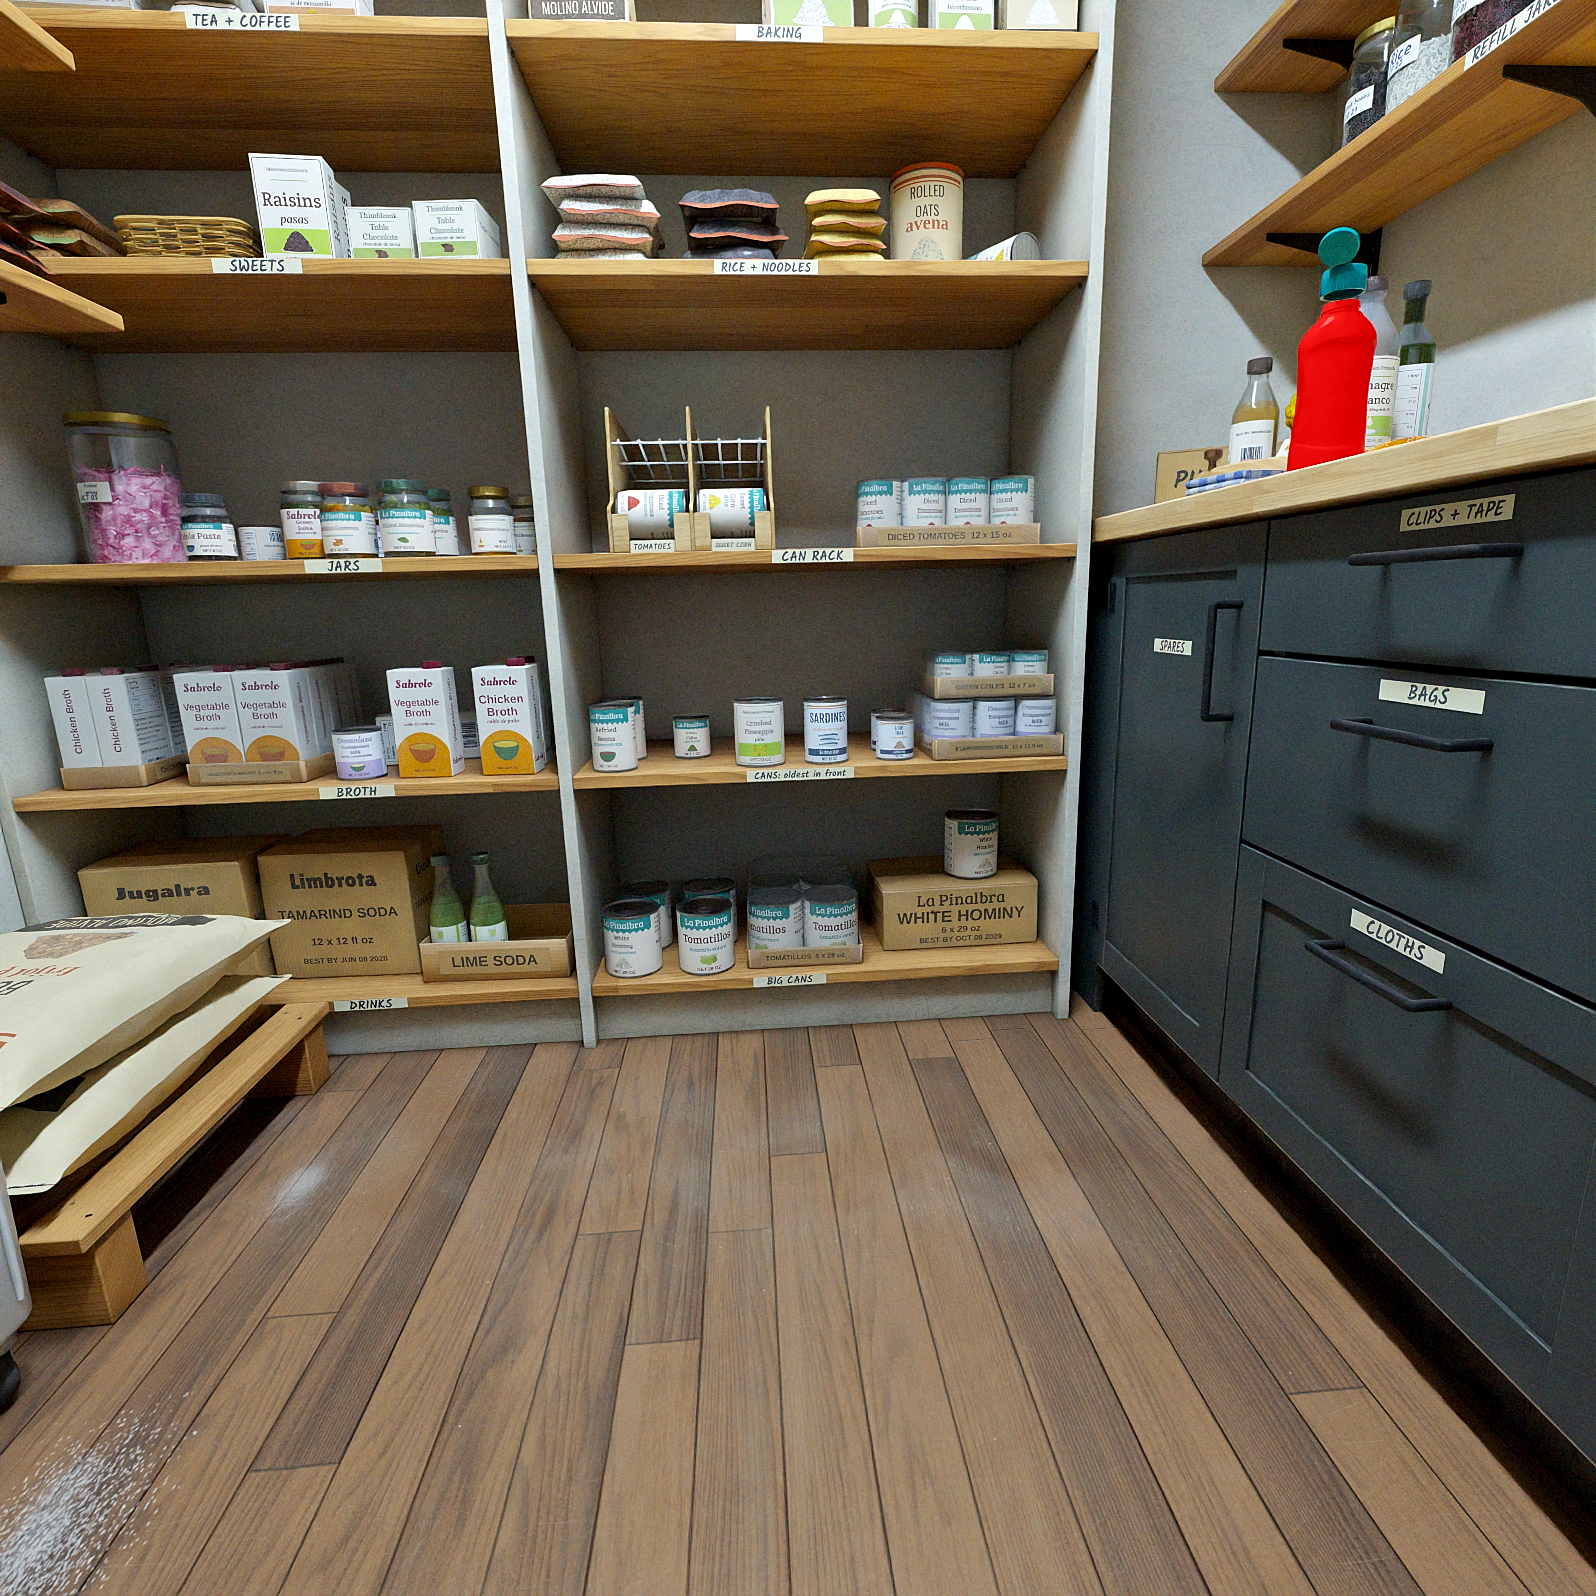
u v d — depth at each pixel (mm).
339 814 1818
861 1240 1067
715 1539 730
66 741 1418
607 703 1508
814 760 1495
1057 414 1484
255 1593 698
